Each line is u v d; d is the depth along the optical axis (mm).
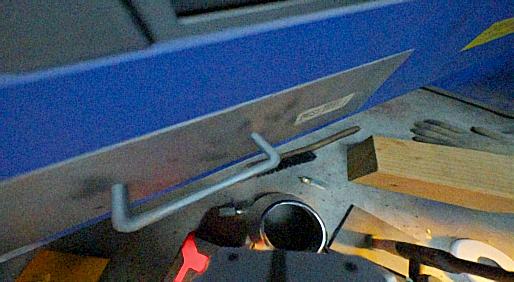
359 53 102
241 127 110
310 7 76
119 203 93
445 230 228
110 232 255
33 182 71
